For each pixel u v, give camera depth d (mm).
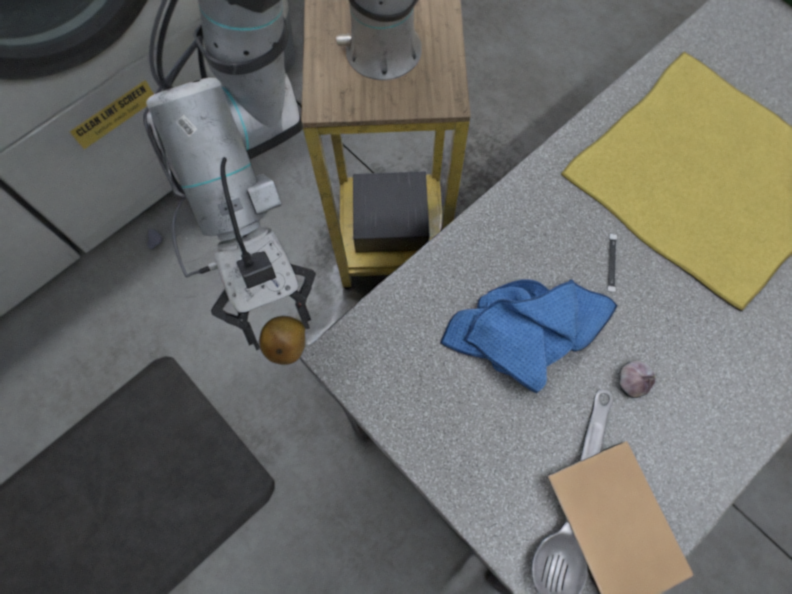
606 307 1037
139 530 1779
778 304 1046
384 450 977
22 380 1963
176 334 2006
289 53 2314
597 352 1024
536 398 999
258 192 810
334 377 1020
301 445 1867
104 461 1851
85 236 2018
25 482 1835
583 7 2463
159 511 1796
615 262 1076
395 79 1245
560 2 2475
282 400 1919
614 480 925
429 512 1789
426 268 1087
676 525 924
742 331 1031
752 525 1754
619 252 1089
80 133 1715
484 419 989
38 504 1812
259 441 1875
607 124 1187
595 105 1203
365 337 1044
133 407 1909
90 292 2068
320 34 1292
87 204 1924
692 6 2450
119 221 2092
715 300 1052
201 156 773
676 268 1075
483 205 1130
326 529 1779
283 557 1755
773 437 967
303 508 1802
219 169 784
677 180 1135
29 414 1923
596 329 1020
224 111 782
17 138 1590
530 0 2483
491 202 1131
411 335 1043
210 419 1892
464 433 982
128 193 2018
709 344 1024
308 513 1796
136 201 2072
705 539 1744
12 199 1719
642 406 990
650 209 1114
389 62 1217
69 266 2105
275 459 1854
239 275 859
